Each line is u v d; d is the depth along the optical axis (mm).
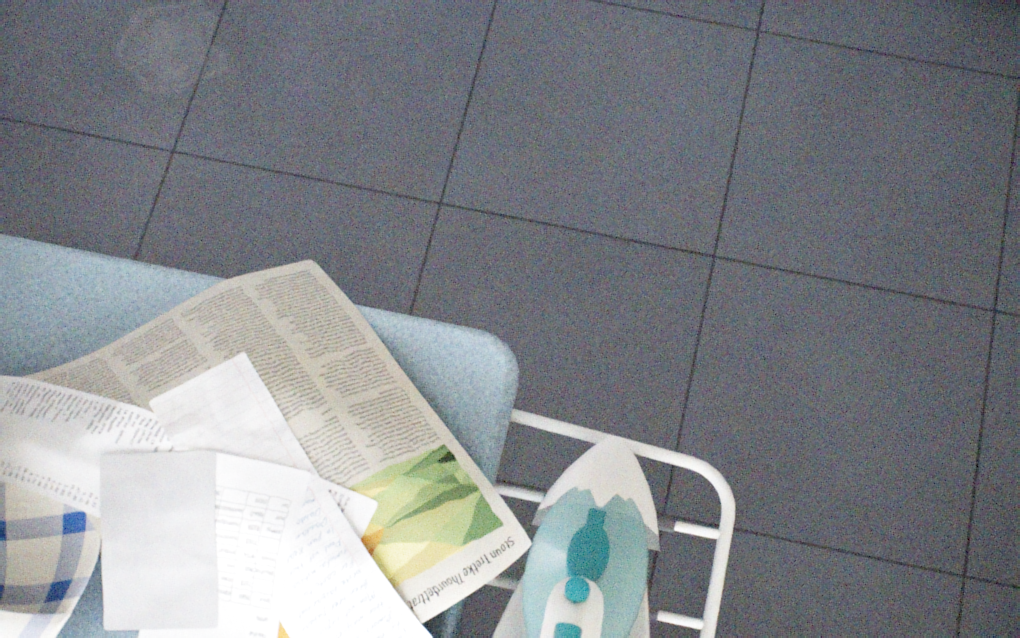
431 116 2383
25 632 1058
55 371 1172
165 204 2319
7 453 1119
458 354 1191
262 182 2336
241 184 2334
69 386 1156
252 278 1217
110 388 1147
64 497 1105
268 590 1093
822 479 2167
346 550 1089
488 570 1090
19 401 1145
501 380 1183
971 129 2387
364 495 1107
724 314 2262
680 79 2414
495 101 2395
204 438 1121
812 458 2179
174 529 1107
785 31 2451
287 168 2345
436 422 1148
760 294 2275
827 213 2328
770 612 2094
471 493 1114
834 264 2295
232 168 2344
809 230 2316
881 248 2306
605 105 2395
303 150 2358
